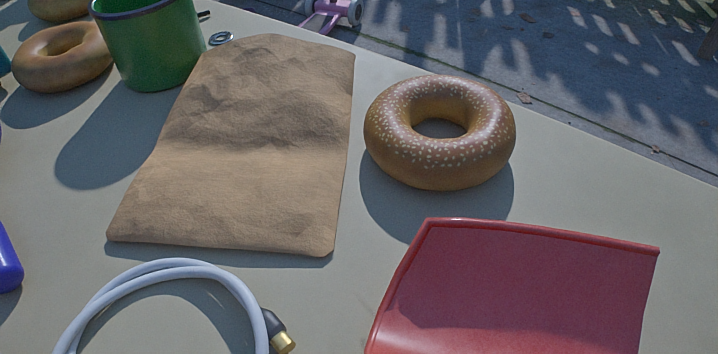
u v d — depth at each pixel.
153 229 0.255
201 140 0.315
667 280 0.228
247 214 0.257
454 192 0.280
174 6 0.332
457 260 0.217
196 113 0.322
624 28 1.850
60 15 0.474
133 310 0.230
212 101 0.326
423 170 0.260
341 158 0.303
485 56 1.693
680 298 0.220
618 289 0.205
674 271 0.232
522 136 0.314
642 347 0.204
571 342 0.202
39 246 0.261
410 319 0.211
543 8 1.982
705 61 1.659
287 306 0.230
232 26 0.447
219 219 0.257
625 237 0.250
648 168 0.288
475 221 0.216
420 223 0.265
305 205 0.262
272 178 0.277
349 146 0.313
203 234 0.254
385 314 0.213
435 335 0.206
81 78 0.373
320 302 0.231
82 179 0.302
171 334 0.220
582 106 1.465
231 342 0.217
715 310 0.214
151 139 0.328
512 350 0.201
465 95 0.298
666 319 0.213
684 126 1.381
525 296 0.211
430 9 1.983
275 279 0.242
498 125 0.270
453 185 0.262
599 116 1.427
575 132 0.315
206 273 0.231
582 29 1.841
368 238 0.259
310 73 0.338
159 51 0.343
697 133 1.355
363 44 1.780
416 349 0.200
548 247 0.212
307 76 0.335
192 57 0.370
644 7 1.994
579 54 1.697
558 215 0.264
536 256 0.213
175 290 0.238
